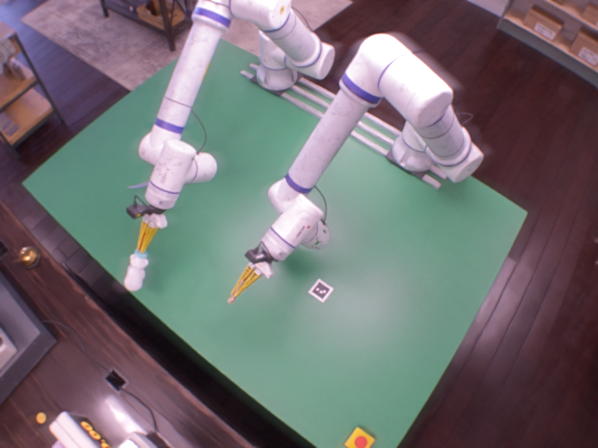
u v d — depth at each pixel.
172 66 2.055
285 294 1.493
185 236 1.589
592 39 3.032
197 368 2.040
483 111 2.983
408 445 1.888
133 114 1.887
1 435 1.018
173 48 3.144
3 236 1.337
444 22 3.536
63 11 3.522
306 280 1.522
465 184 1.756
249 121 1.879
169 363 2.044
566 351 2.119
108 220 1.611
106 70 3.067
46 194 1.661
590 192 2.672
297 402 1.315
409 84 0.963
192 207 1.652
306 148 1.266
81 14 3.480
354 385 1.347
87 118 2.820
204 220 1.626
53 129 2.769
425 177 1.738
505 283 2.316
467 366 2.082
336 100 1.155
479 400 1.995
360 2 3.614
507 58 3.340
